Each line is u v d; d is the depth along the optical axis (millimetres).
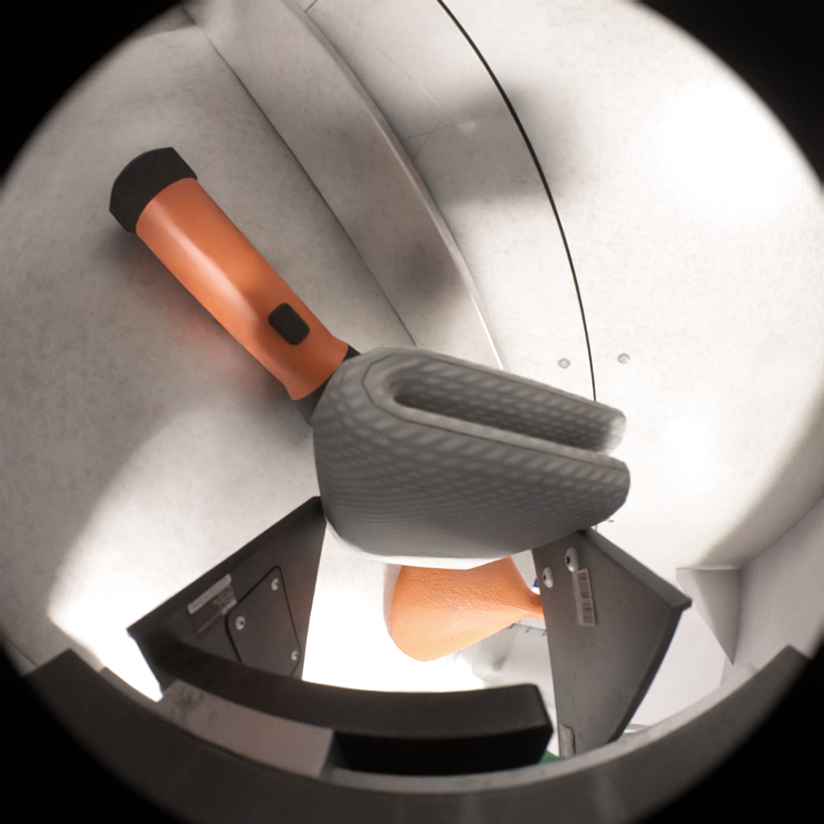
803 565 102
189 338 99
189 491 98
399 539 71
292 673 54
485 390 51
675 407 168
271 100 98
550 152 98
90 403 66
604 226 114
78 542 56
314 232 148
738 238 72
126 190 50
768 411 116
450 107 97
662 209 90
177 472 94
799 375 83
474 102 91
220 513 108
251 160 109
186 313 97
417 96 96
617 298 140
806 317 62
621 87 54
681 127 53
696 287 106
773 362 95
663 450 202
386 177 128
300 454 143
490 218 141
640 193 91
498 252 156
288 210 133
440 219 144
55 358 54
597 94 63
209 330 106
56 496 52
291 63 77
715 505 209
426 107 100
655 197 87
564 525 54
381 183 132
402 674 196
